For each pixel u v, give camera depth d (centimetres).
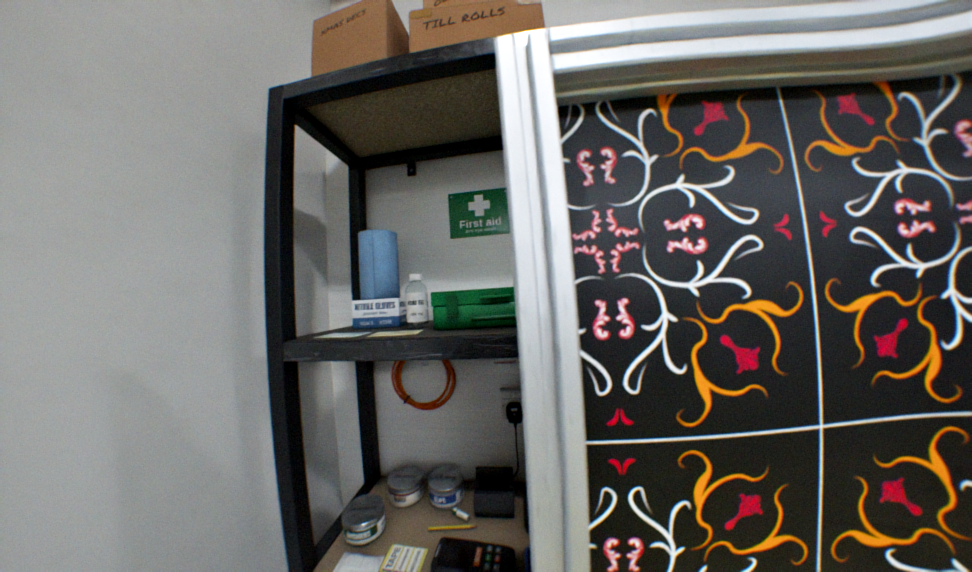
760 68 13.2
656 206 14.8
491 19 51.3
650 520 14.0
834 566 12.1
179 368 42.9
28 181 26.6
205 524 42.8
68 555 26.6
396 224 84.2
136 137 38.1
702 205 14.5
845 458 12.5
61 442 27.6
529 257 12.9
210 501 44.5
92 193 32.7
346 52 53.9
